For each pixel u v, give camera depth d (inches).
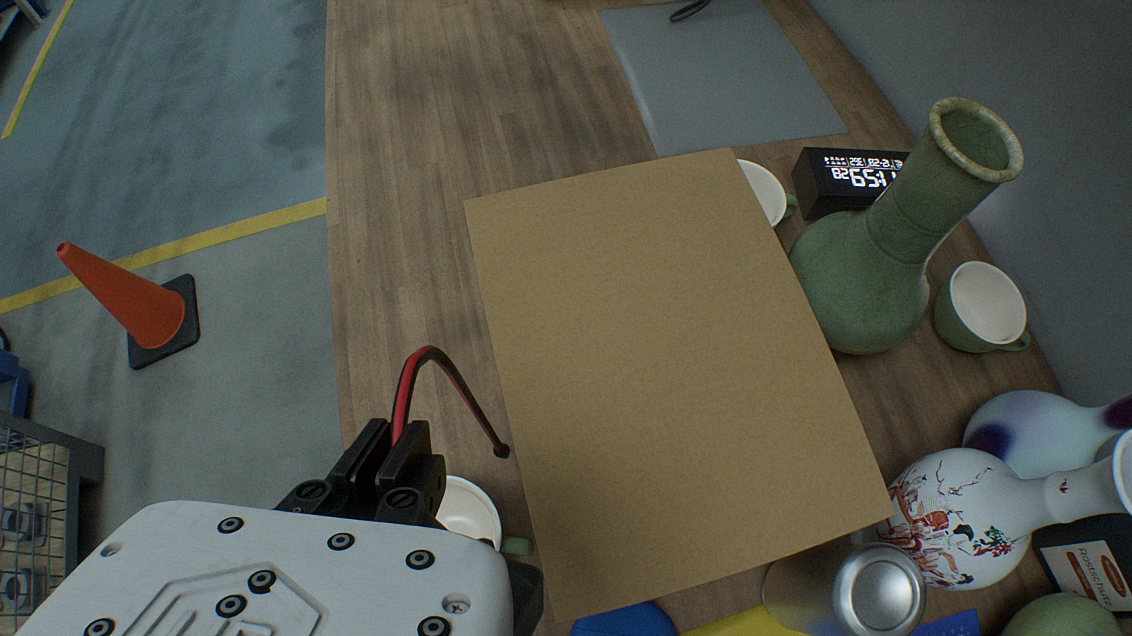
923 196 13.07
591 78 27.17
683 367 13.83
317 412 56.31
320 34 84.34
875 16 24.96
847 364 20.05
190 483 53.28
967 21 19.39
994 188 11.76
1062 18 14.95
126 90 83.33
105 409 57.30
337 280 22.73
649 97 26.42
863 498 12.12
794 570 14.39
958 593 16.07
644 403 13.49
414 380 7.93
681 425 13.20
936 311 19.61
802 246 18.48
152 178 72.86
